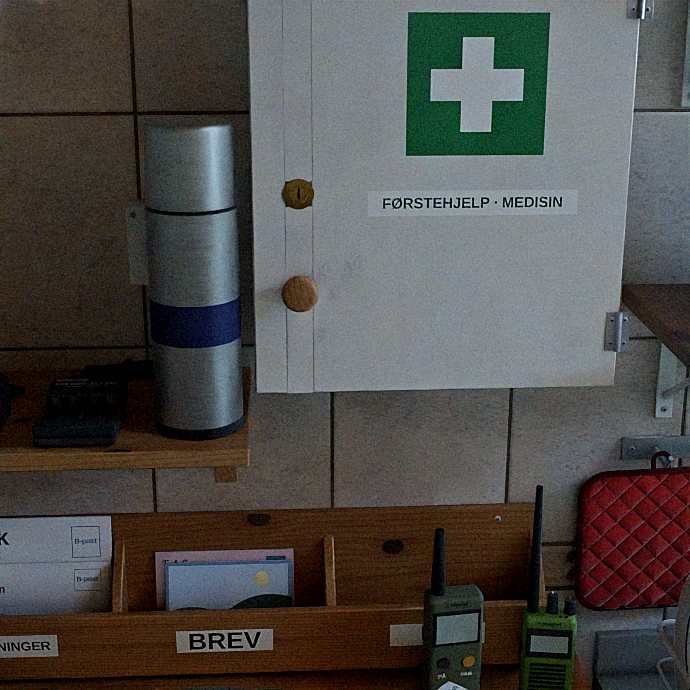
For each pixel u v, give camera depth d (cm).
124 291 134.8
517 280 118.8
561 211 116.8
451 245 117.3
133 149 130.1
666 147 133.6
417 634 141.2
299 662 141.4
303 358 119.9
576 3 110.9
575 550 148.5
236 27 126.8
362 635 140.8
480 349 120.7
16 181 130.3
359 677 142.9
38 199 131.0
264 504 143.9
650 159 133.9
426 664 134.4
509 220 116.8
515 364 121.5
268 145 113.2
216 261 112.8
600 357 121.8
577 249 118.2
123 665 140.1
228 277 114.3
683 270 138.2
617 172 116.0
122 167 130.6
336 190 114.9
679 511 143.6
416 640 141.4
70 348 136.7
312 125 112.9
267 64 110.9
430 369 121.0
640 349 140.8
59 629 138.1
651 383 142.2
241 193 132.3
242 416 120.6
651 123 132.7
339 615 139.8
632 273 137.9
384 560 145.8
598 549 144.6
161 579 143.8
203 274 112.5
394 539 145.0
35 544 141.5
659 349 140.9
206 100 128.9
